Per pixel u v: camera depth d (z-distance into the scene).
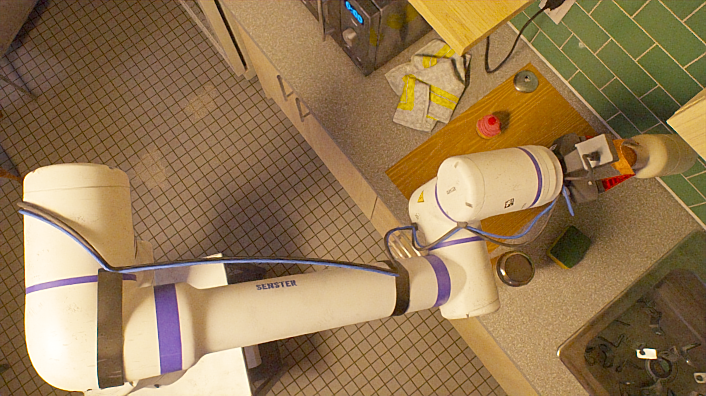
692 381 1.257
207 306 0.582
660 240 1.174
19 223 2.129
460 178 0.659
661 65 0.991
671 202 1.195
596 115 1.250
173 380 1.238
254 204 2.137
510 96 1.264
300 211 2.127
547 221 0.717
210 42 2.325
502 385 1.764
